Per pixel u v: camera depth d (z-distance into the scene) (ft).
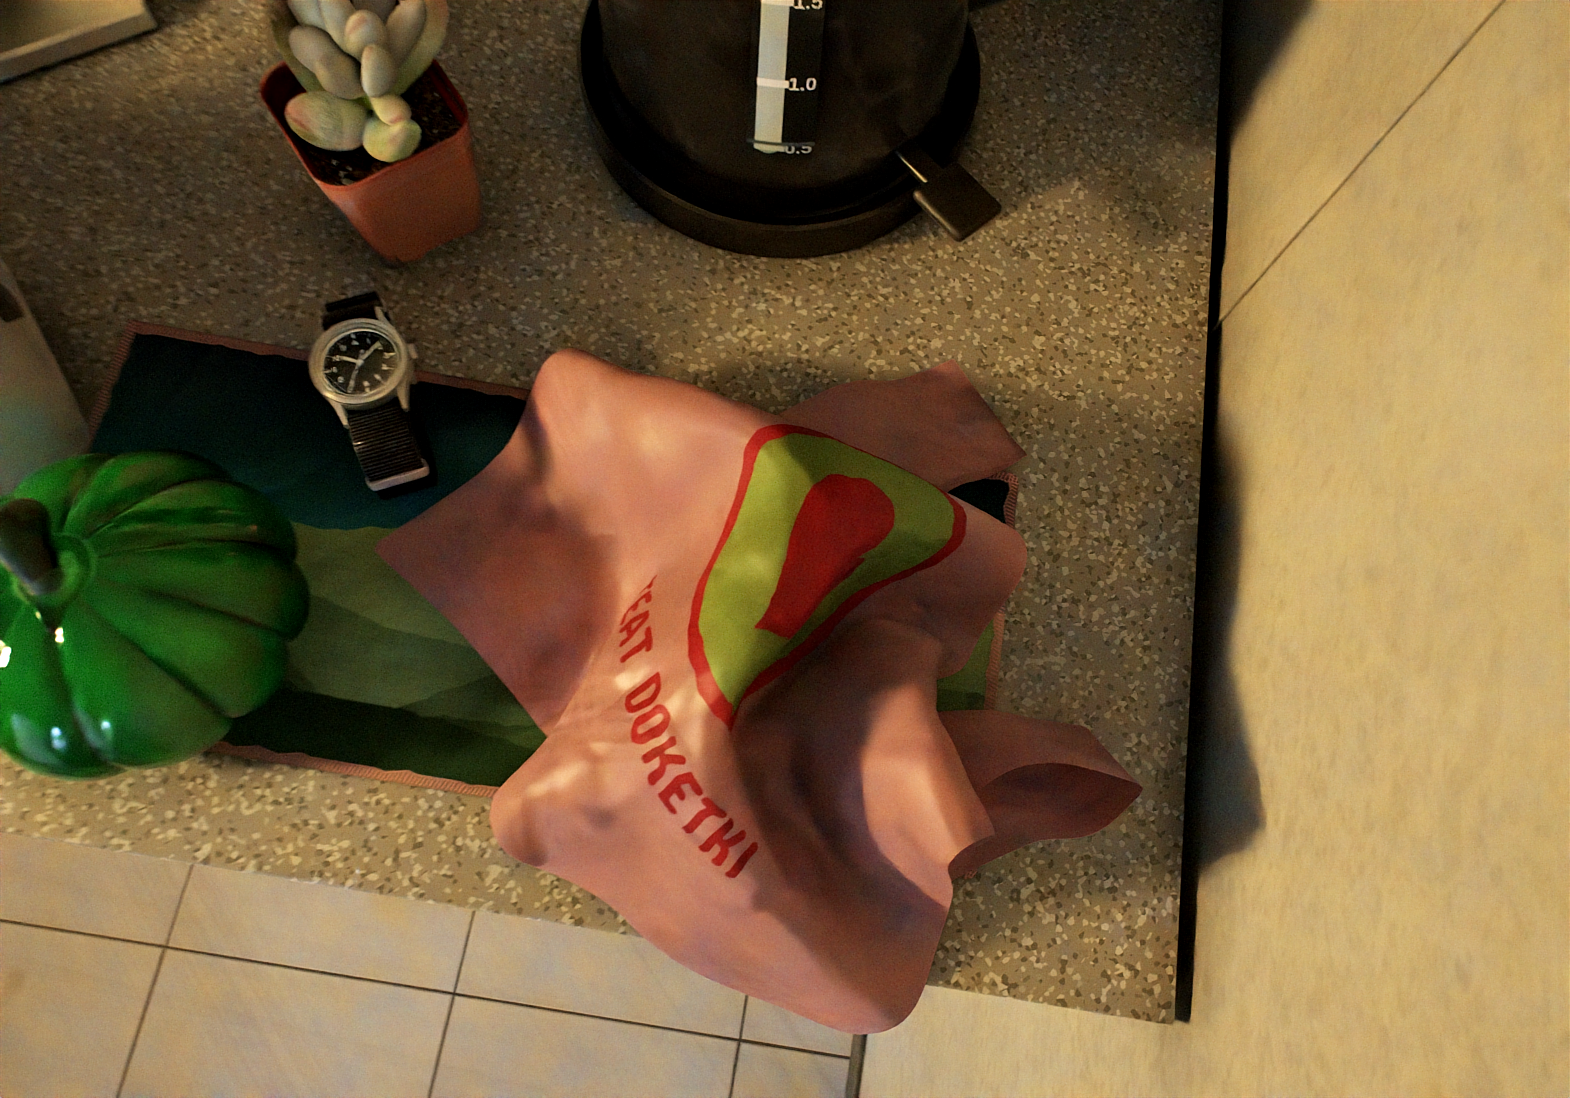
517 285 1.457
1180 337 1.505
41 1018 3.779
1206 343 1.505
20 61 1.478
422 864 1.232
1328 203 1.256
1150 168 1.586
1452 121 1.022
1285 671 1.167
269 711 1.267
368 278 1.445
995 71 1.619
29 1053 3.745
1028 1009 1.896
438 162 1.299
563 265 1.471
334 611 1.307
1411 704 0.930
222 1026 3.812
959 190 1.392
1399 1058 0.866
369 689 1.282
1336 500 1.119
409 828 1.242
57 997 3.802
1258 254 1.428
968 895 1.263
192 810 1.232
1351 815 0.993
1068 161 1.580
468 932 3.964
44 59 1.492
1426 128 1.067
